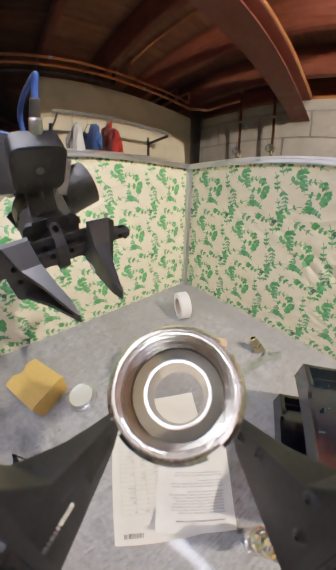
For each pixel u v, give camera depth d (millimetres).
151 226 701
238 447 67
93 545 121
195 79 987
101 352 527
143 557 114
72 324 622
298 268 505
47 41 324
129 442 58
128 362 85
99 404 375
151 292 852
